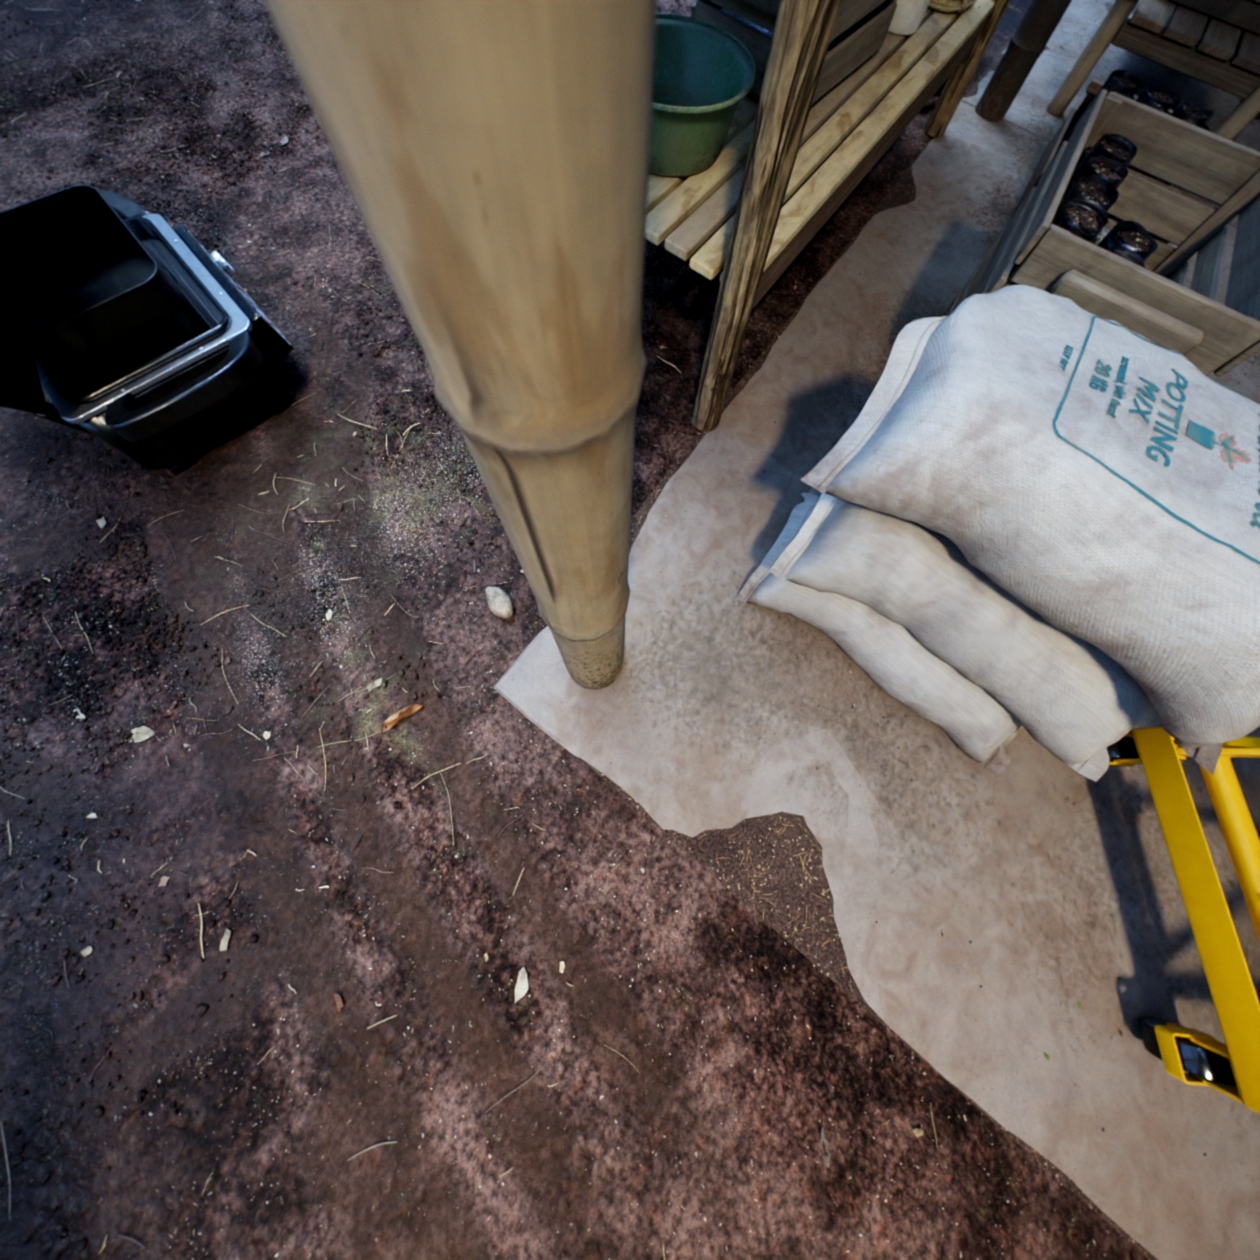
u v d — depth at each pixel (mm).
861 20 875
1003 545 411
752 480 841
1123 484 349
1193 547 343
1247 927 632
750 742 674
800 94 445
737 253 584
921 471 412
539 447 178
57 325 603
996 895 625
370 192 109
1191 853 534
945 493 413
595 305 137
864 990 578
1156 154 701
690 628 731
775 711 692
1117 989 595
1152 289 538
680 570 766
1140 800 683
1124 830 666
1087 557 373
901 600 537
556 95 92
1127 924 623
